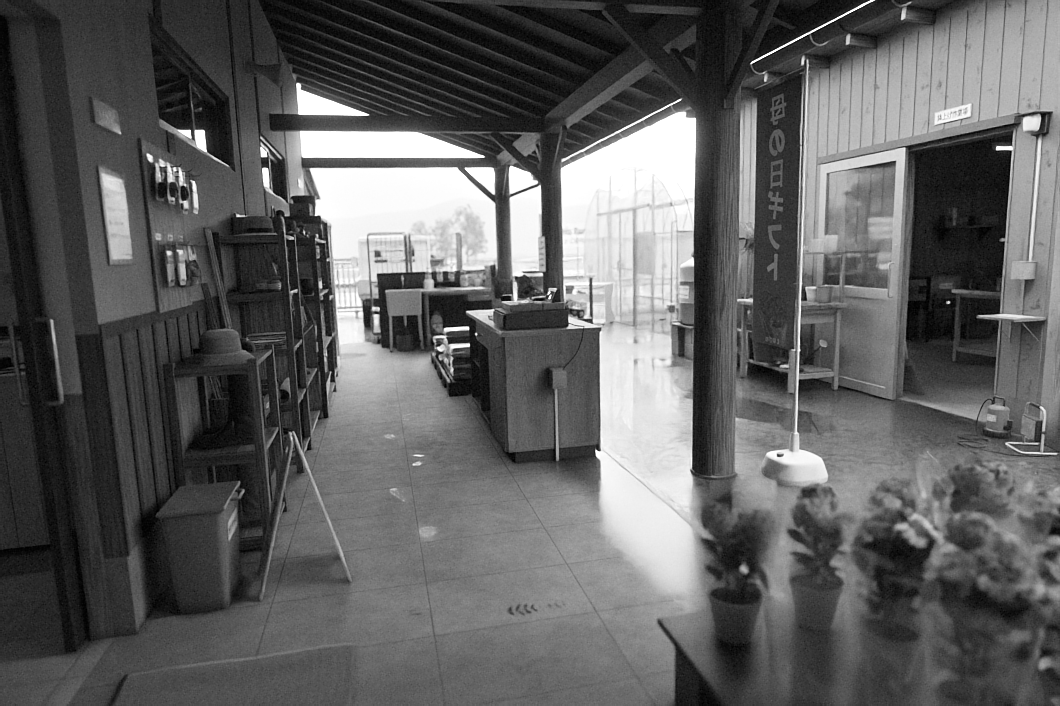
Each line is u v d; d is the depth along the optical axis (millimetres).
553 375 4114
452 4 5088
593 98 5457
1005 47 4502
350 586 2734
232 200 4533
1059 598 1477
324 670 2169
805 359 6375
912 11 4984
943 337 9284
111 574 2378
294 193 8146
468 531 3243
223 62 4517
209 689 2092
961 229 9332
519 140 8236
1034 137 4336
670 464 4162
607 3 3418
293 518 3469
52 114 2145
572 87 6154
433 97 7751
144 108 2860
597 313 14311
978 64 4708
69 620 2289
